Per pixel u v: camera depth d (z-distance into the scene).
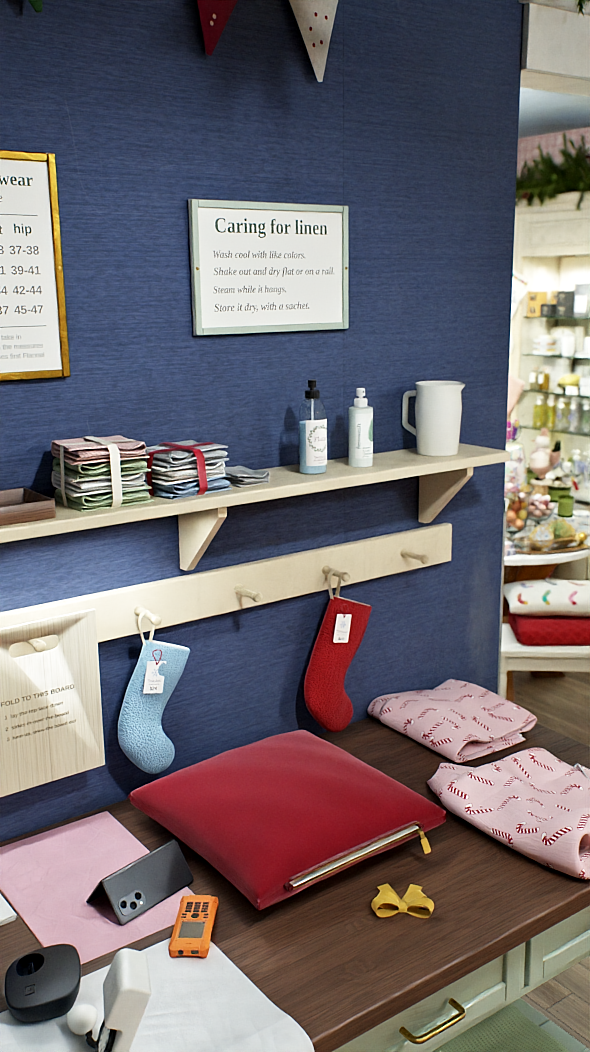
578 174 5.374
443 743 2.079
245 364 1.930
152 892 1.608
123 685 1.900
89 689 1.780
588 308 5.600
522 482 4.544
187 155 1.780
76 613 1.738
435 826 1.748
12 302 1.632
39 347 1.672
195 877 1.679
